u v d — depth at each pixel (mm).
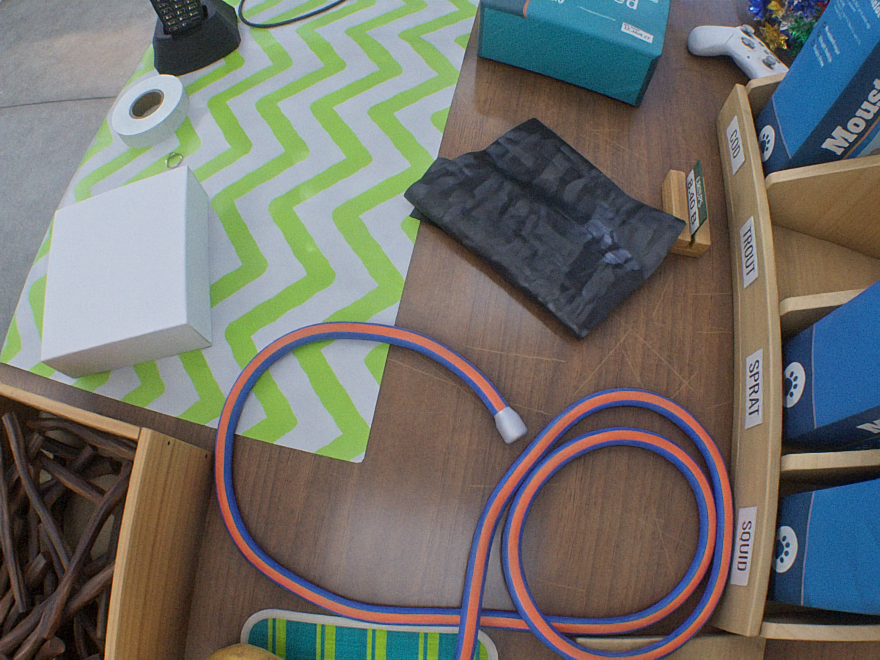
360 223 480
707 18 587
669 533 398
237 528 389
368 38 552
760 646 348
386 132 512
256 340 448
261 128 518
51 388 435
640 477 413
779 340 378
